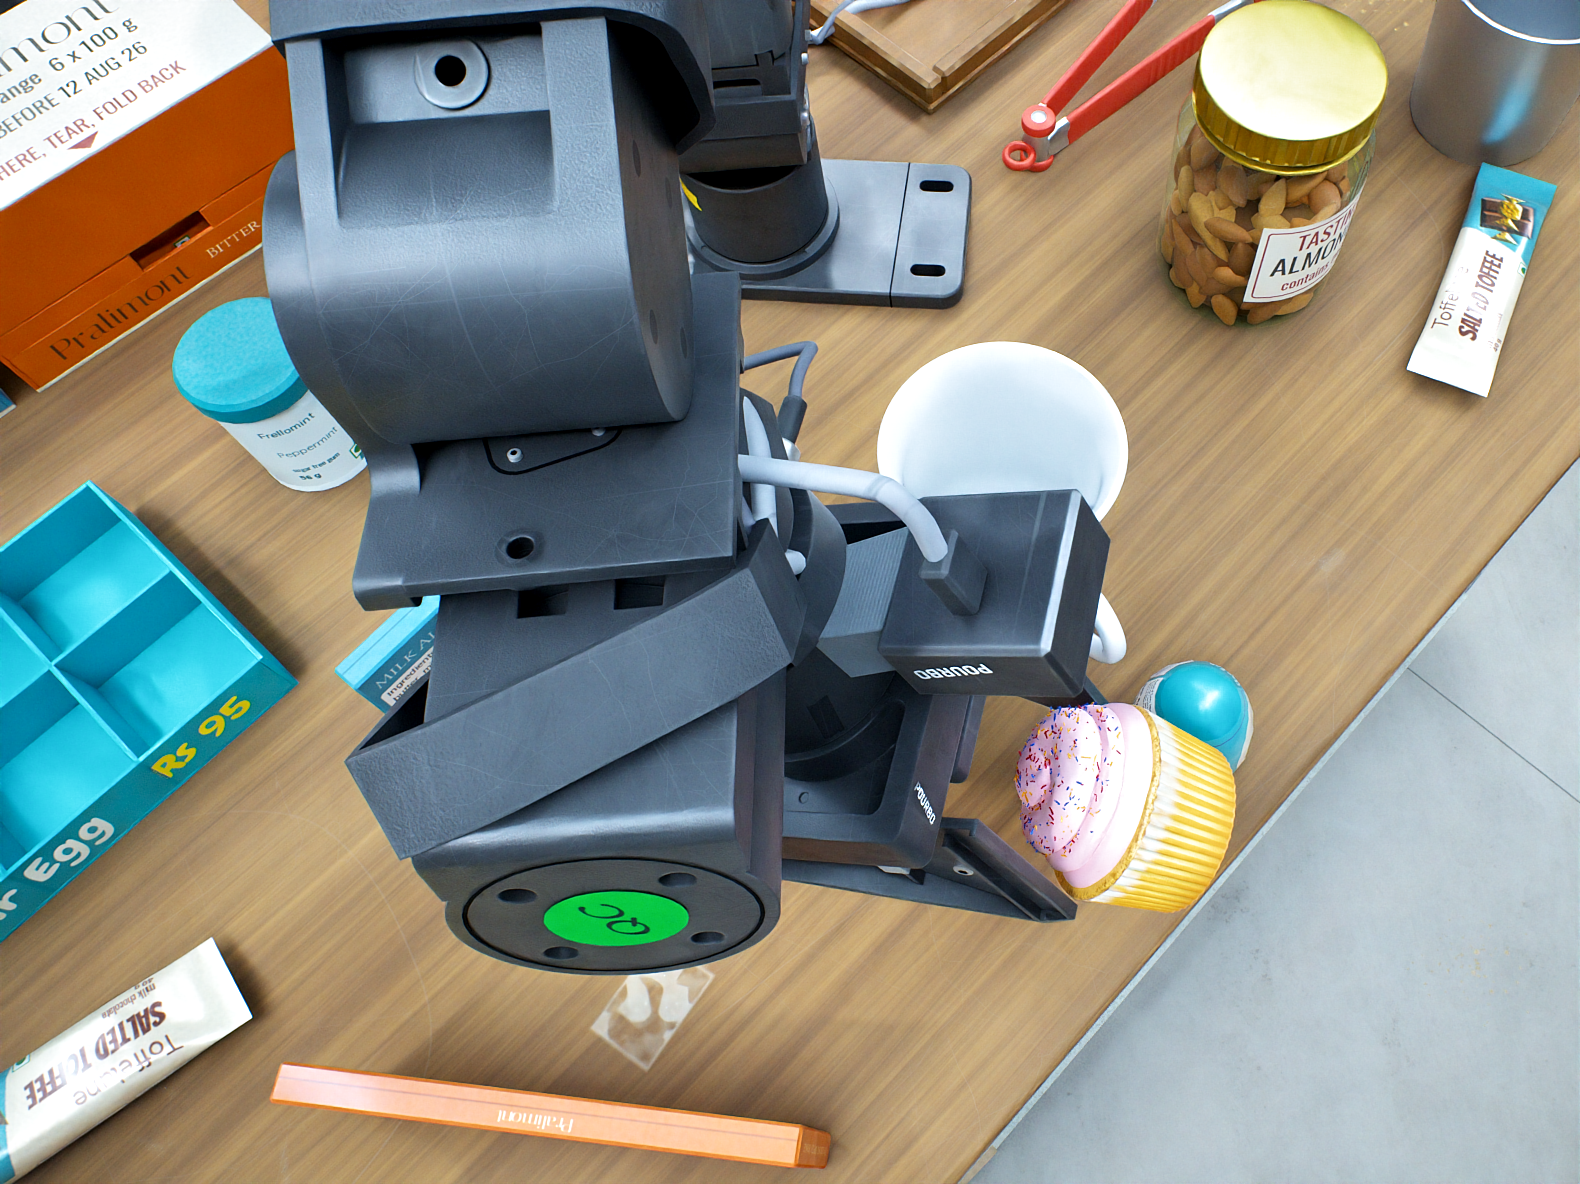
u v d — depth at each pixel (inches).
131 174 22.14
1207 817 15.77
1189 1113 51.24
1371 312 24.21
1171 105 26.28
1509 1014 52.72
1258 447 23.04
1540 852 55.40
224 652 21.42
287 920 19.73
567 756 9.01
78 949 19.56
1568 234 24.93
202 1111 18.64
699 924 10.19
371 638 18.30
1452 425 23.22
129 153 21.88
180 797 20.51
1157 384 23.58
